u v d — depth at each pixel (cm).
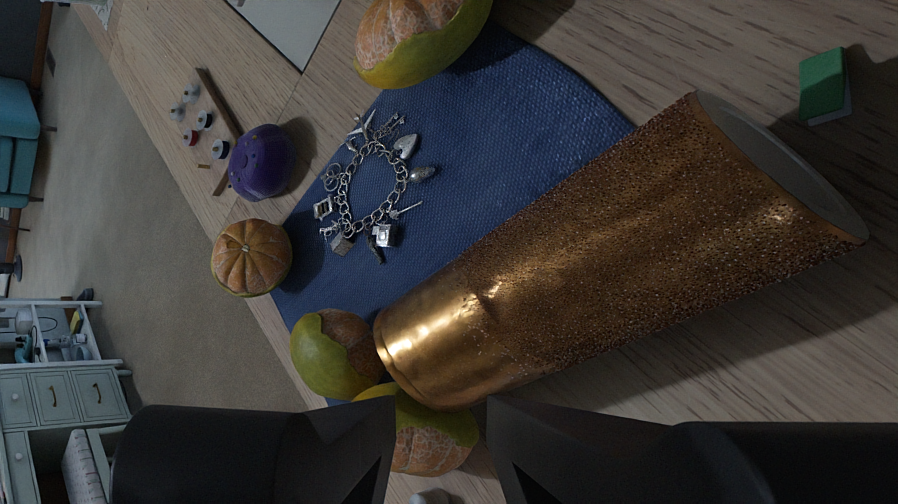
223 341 184.3
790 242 16.9
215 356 189.6
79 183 326.4
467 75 31.6
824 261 17.8
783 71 20.4
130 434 6.0
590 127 26.1
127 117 252.9
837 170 19.3
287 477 5.2
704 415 22.9
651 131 19.2
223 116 54.0
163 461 5.6
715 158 17.2
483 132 30.9
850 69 19.0
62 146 357.1
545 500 7.8
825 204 17.5
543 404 8.4
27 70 393.9
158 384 234.7
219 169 54.8
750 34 21.1
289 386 153.1
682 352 23.4
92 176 303.4
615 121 25.1
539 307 22.4
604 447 5.6
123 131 258.2
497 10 29.9
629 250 19.5
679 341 23.5
